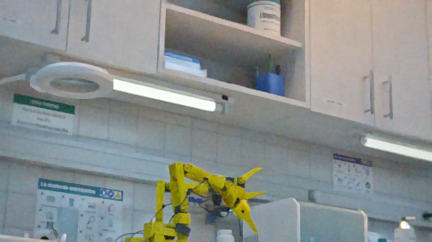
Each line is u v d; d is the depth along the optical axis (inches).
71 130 107.33
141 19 101.55
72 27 96.00
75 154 104.75
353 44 120.95
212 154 118.74
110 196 108.17
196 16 107.32
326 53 117.50
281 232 106.57
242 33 112.11
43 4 94.64
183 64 107.83
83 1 97.63
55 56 96.56
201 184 101.92
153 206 111.42
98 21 98.12
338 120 118.10
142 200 110.72
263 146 124.17
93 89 90.06
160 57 101.76
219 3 124.28
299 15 118.12
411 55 127.39
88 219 105.70
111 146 110.09
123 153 108.54
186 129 117.28
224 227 116.90
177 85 105.04
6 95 103.65
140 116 113.69
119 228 107.79
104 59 97.34
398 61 125.43
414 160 138.02
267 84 113.42
